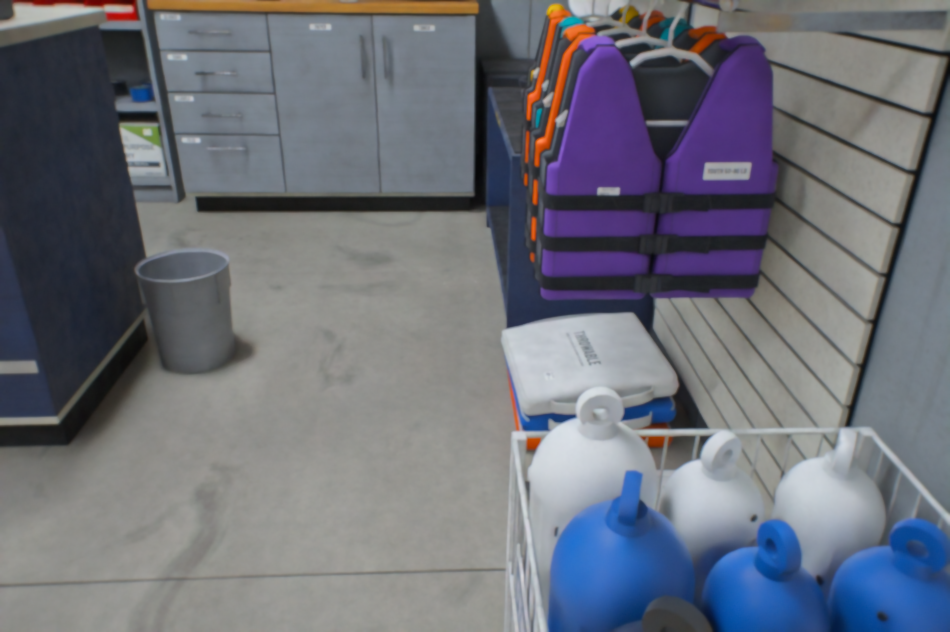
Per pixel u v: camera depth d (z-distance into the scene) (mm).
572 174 1188
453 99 3258
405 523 1633
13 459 1830
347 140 3318
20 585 1483
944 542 816
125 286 2164
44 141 1744
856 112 1148
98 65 2021
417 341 2382
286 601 1440
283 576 1501
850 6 1166
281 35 3119
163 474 1779
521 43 3731
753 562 854
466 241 3193
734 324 1627
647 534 792
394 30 3127
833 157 1214
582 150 1172
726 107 1154
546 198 1215
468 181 3421
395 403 2059
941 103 990
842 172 1188
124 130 3482
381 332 2435
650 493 948
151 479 1763
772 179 1210
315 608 1425
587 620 783
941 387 993
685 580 790
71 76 1875
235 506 1679
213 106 3233
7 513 1660
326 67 3180
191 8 3053
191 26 3092
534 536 1011
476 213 3529
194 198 3687
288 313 2555
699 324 1845
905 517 1074
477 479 1769
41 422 1787
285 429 1945
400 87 3227
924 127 1001
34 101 1706
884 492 1122
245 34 3112
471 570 1517
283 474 1781
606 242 1238
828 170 1230
